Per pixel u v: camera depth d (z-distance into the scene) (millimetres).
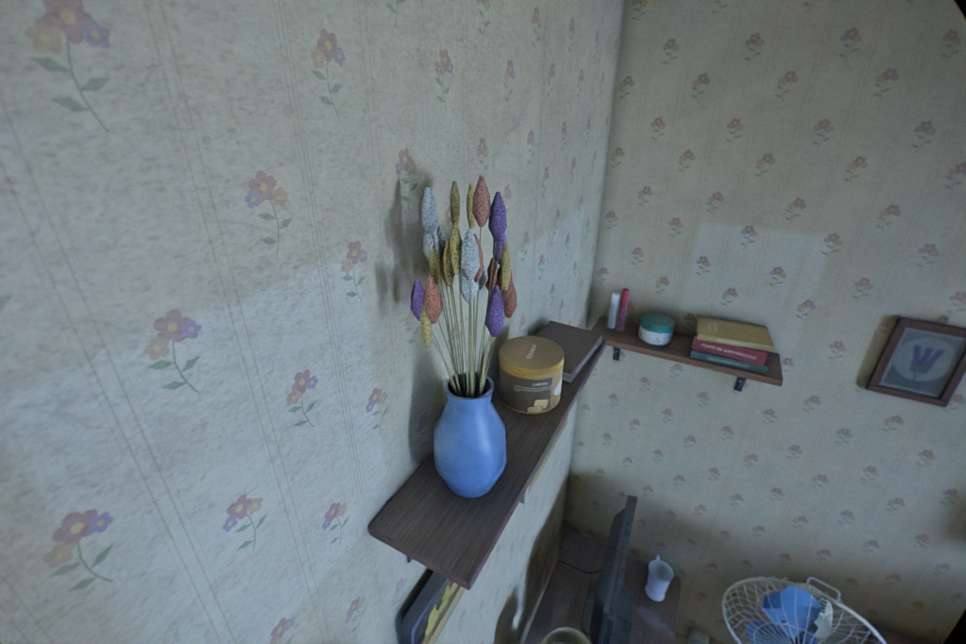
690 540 1596
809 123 988
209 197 294
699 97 1070
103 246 248
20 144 209
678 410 1420
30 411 234
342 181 396
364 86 394
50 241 227
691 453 1457
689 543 1604
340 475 481
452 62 503
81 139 230
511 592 1320
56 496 253
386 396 528
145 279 271
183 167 276
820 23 916
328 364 429
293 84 332
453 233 406
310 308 394
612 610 1207
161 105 258
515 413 740
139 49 243
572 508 1827
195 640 358
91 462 265
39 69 209
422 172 498
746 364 1133
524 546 1342
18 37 199
